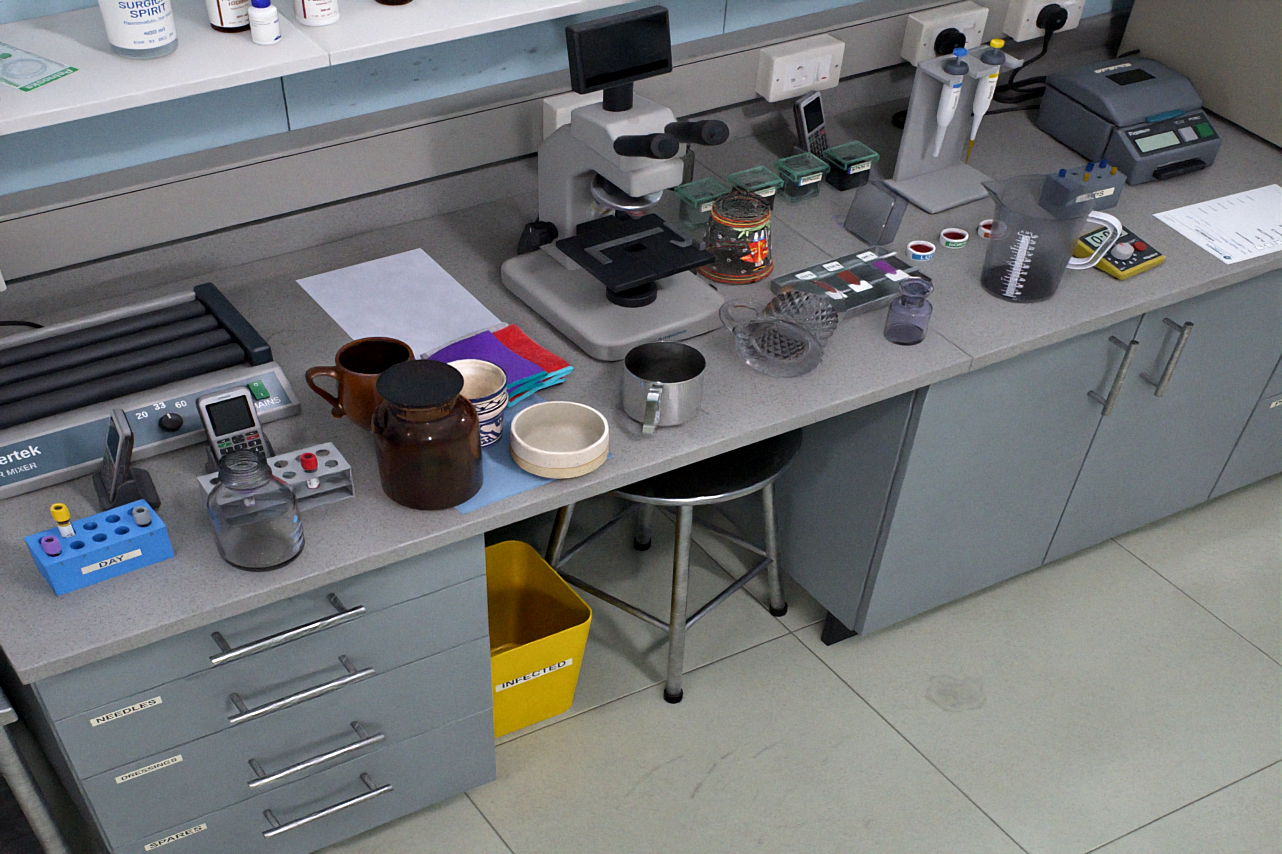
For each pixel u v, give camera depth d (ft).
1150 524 9.956
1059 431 8.117
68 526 5.696
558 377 6.679
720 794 8.361
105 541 5.725
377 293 7.169
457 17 6.126
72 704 5.994
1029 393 7.686
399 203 7.475
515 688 8.217
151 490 6.144
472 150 7.300
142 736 6.347
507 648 9.042
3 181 6.480
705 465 7.733
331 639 6.469
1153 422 8.547
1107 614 9.382
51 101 5.582
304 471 6.298
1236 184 8.052
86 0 6.082
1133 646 9.203
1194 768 8.573
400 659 6.811
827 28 7.794
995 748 8.633
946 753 8.599
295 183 6.965
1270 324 8.351
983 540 8.624
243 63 5.817
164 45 5.899
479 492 6.232
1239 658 9.159
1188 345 8.092
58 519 5.647
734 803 8.322
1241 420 9.057
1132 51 8.659
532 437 6.430
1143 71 8.077
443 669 7.028
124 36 5.725
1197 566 9.697
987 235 7.610
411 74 7.041
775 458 7.787
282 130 6.937
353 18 6.096
